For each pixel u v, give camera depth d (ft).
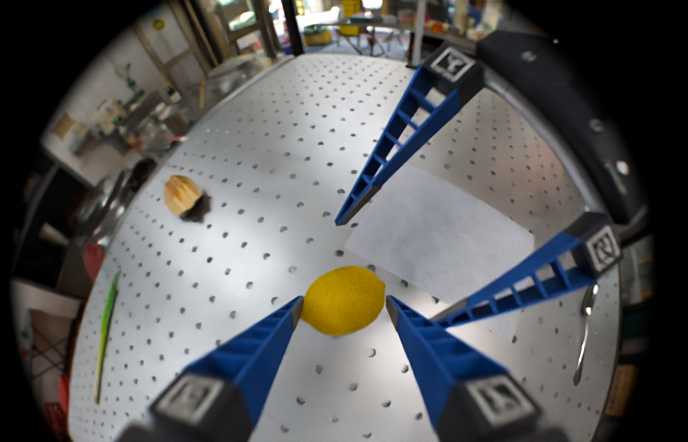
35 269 1.386
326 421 0.763
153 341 0.948
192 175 1.312
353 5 5.469
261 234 1.056
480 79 0.199
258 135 1.343
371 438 0.720
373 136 1.201
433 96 1.346
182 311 1.004
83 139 2.601
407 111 0.307
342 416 0.764
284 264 0.990
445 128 1.190
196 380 0.183
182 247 1.107
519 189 0.986
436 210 0.991
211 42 3.702
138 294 1.072
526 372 0.695
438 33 2.918
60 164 1.166
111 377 0.900
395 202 1.027
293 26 3.102
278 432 0.761
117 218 1.652
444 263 0.907
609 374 0.519
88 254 1.541
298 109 1.404
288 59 2.445
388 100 1.344
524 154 1.076
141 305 1.030
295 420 0.775
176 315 0.978
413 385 0.771
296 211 1.073
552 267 0.253
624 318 1.681
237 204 1.142
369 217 1.015
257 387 0.238
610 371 0.522
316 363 0.843
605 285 0.701
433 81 0.252
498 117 1.229
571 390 0.591
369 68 1.612
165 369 0.891
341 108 1.346
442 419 0.184
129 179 1.595
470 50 2.902
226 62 2.167
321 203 1.071
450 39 2.927
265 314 0.928
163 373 0.885
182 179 1.251
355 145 1.186
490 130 1.170
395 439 0.706
